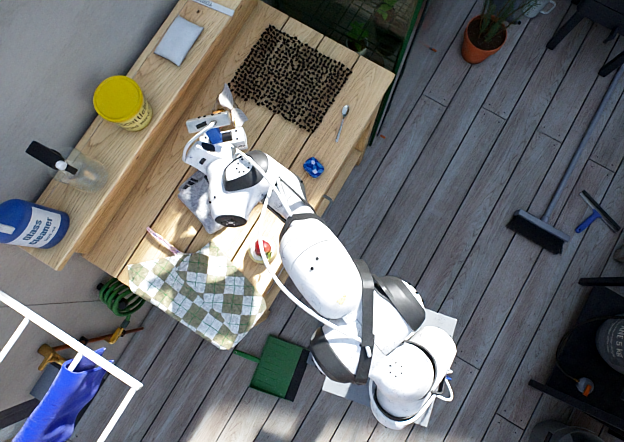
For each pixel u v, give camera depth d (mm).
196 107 1298
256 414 1965
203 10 1020
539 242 2068
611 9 1846
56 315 1298
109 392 1984
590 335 1901
